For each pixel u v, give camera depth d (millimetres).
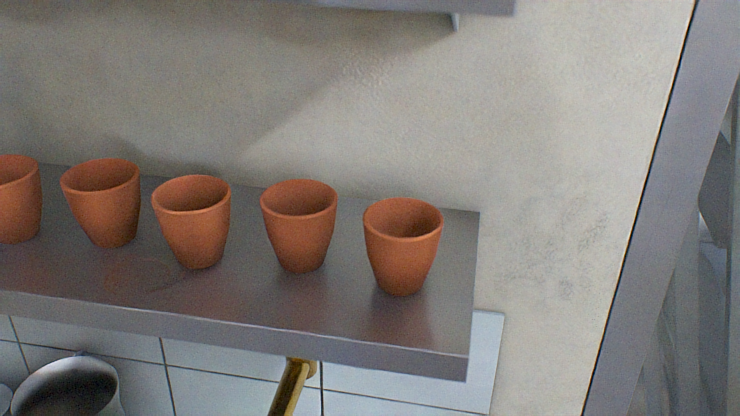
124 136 658
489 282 668
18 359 862
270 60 587
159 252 560
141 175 673
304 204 551
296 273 538
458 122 584
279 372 784
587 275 642
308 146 625
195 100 622
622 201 595
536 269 649
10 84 651
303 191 547
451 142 595
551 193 603
